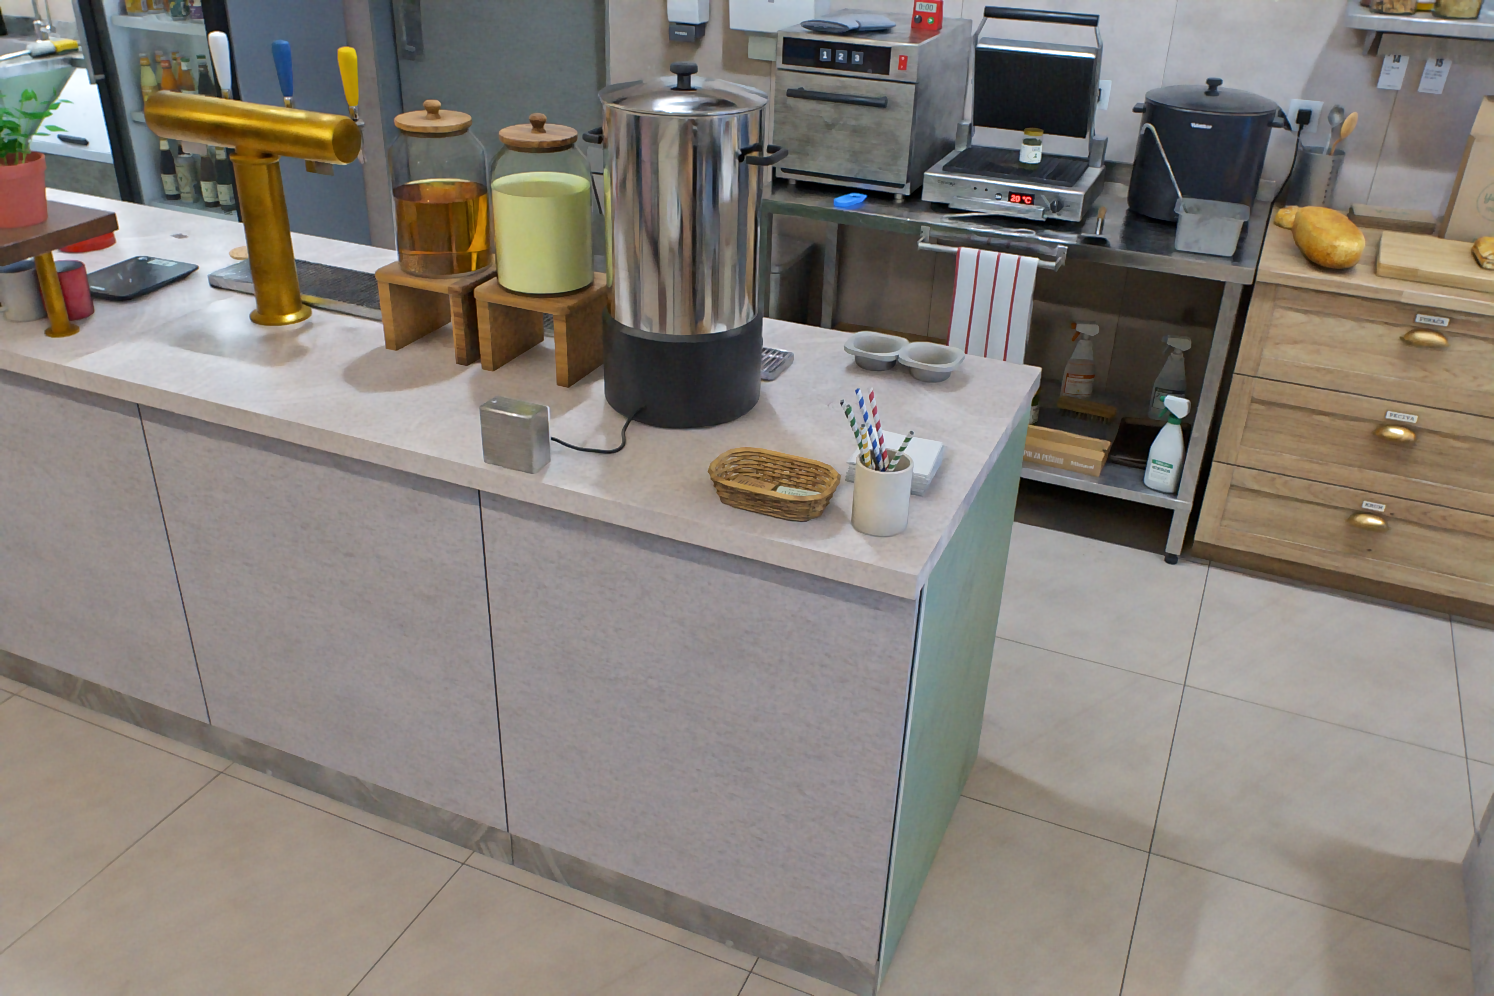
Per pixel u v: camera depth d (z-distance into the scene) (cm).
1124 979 218.5
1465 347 290.0
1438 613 324.9
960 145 354.7
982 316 323.9
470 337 221.2
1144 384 392.4
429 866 237.3
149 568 241.9
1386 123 334.4
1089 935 227.0
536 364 223.7
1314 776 267.1
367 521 210.8
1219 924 230.1
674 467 189.9
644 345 194.8
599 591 196.1
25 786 253.2
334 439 198.2
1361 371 301.6
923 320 413.3
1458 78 323.4
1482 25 291.5
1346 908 234.5
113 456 231.2
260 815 247.9
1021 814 254.3
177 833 242.9
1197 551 345.4
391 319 224.6
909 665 178.0
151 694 261.1
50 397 231.1
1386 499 311.9
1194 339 380.0
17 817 245.4
